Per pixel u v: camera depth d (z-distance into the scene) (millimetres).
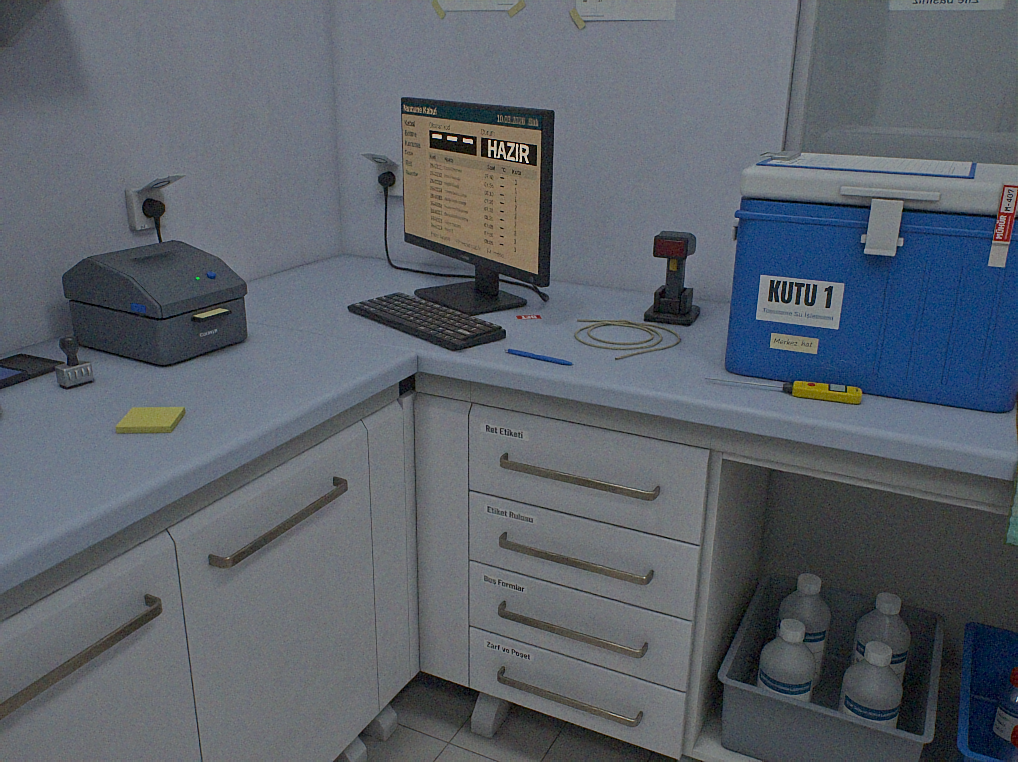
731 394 1476
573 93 2047
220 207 2039
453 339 1679
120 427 1289
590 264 2152
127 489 1129
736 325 1541
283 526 1398
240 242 2113
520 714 2070
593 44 1995
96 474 1168
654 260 2078
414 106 2026
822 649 1859
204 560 1302
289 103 2184
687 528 1564
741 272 1511
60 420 1335
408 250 2369
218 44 1956
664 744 1722
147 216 1841
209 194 2003
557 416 1624
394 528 1764
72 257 1721
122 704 1206
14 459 1207
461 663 1895
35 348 1652
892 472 1388
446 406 1722
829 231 1430
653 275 2090
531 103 2099
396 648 1849
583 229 2133
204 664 1338
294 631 1525
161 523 1227
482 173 1859
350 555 1640
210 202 2009
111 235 1791
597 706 1767
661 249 1797
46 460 1205
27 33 1569
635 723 1702
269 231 2194
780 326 1506
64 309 1724
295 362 1597
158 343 1542
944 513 1888
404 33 2190
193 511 1277
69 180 1688
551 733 2013
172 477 1174
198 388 1468
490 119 1802
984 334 1382
